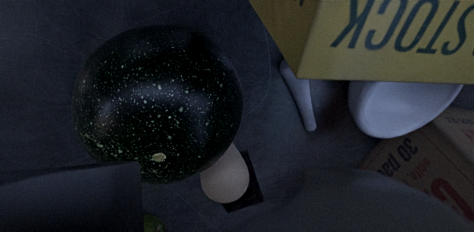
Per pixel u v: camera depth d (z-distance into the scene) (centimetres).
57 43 21.8
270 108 31.5
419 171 34.0
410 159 35.3
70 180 6.4
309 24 7.6
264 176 39.8
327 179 5.5
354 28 7.7
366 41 8.1
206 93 16.0
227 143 18.8
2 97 23.6
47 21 20.7
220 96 16.7
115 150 15.4
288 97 31.0
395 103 31.9
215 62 17.2
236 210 43.4
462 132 32.6
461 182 29.3
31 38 21.2
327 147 38.7
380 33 8.0
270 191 42.8
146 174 16.9
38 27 20.8
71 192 6.5
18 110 24.7
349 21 7.5
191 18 22.9
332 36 7.7
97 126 15.0
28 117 25.4
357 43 8.1
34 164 29.1
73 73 23.7
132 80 14.6
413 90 31.2
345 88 32.1
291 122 33.8
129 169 9.1
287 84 27.4
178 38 16.8
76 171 6.6
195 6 22.4
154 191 36.4
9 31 20.5
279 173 40.2
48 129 26.7
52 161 29.3
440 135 31.7
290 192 44.3
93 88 15.0
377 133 30.0
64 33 21.5
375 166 40.4
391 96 31.9
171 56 15.6
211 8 22.8
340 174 6.6
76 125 16.0
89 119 15.1
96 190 7.2
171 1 21.7
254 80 28.5
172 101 14.9
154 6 21.7
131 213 9.2
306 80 27.0
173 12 22.3
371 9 7.5
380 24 7.8
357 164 43.4
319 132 36.2
